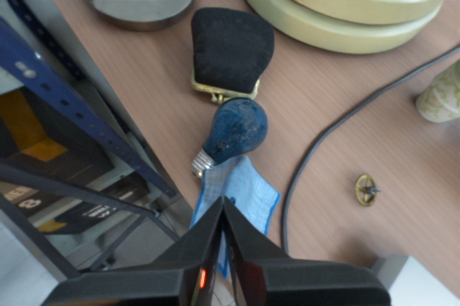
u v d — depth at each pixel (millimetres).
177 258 68
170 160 236
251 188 205
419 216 243
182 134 248
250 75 256
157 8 311
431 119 288
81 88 714
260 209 218
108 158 630
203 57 252
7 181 319
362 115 284
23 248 192
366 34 282
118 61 275
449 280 221
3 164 299
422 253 228
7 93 424
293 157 253
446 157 274
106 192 758
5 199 236
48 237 909
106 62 273
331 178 248
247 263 63
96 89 753
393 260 197
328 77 302
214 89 257
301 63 306
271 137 259
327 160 256
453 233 240
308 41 303
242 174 168
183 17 306
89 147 522
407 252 227
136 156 598
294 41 320
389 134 278
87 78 701
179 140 245
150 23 281
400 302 173
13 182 327
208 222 92
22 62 260
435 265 225
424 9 271
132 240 1097
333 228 228
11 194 459
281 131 263
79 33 284
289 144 258
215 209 104
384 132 278
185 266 53
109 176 623
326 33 285
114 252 1070
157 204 1171
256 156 248
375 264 217
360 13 260
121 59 277
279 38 319
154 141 242
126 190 828
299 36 302
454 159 274
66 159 476
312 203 235
